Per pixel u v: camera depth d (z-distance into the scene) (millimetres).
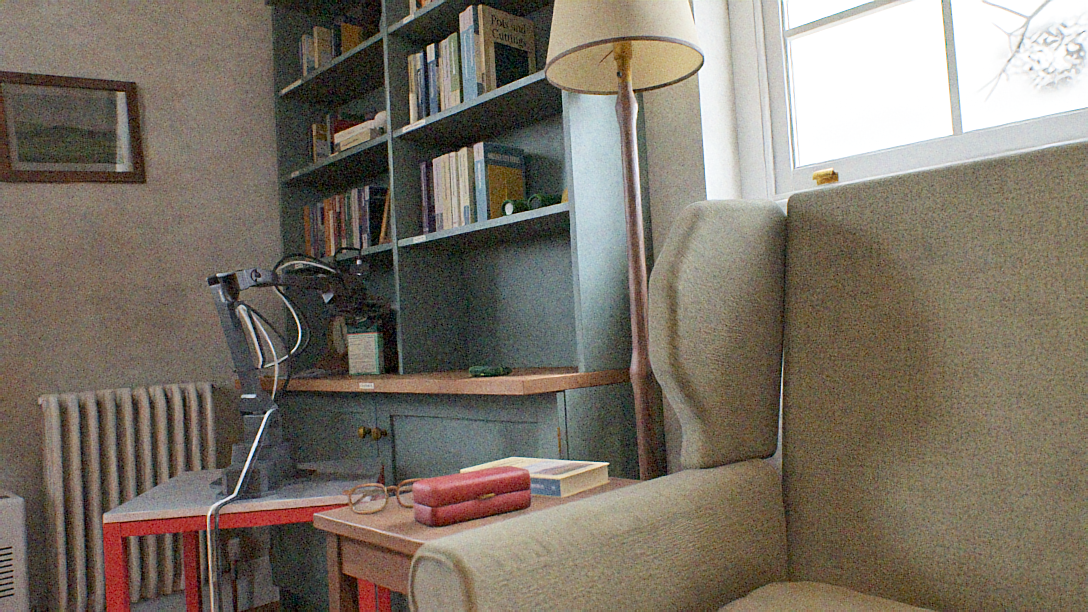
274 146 2657
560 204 1606
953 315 1105
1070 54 1321
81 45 2251
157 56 2402
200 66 2495
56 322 2160
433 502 970
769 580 1182
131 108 2309
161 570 2198
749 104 1723
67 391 2168
